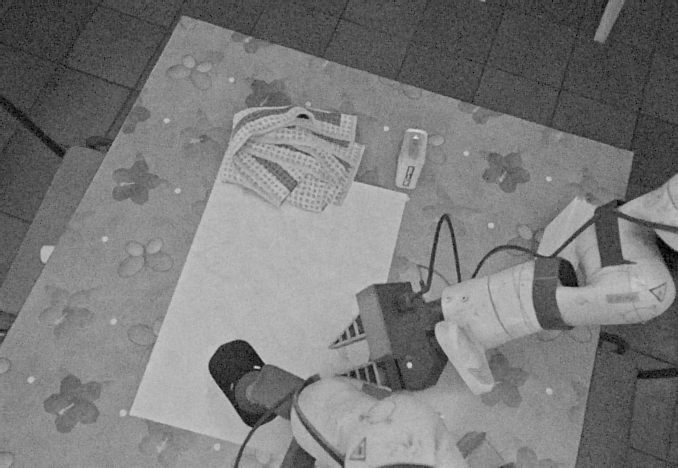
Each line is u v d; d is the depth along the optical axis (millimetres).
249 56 1024
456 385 842
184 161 949
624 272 533
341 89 1007
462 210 937
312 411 539
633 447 1544
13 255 1659
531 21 2014
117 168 940
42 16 1944
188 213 918
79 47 1908
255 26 1964
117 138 958
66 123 1811
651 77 1951
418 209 935
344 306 875
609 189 960
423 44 1965
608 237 547
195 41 1030
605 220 553
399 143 975
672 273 547
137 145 955
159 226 908
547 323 580
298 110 934
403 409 415
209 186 935
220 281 881
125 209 916
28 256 1177
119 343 844
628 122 1888
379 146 972
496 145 981
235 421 813
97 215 911
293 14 1987
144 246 896
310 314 869
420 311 569
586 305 551
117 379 827
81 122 1814
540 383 847
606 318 557
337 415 499
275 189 907
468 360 579
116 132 1807
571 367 857
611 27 1939
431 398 834
